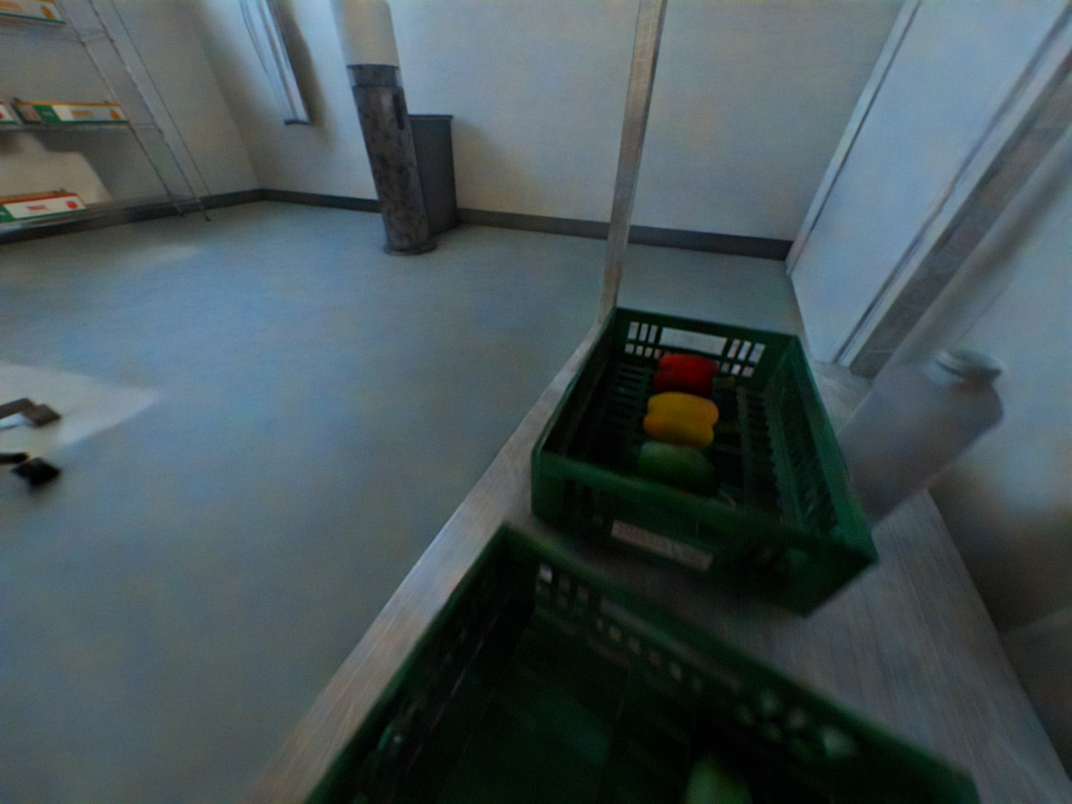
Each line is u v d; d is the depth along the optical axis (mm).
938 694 299
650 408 489
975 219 493
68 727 434
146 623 524
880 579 374
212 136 2882
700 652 237
